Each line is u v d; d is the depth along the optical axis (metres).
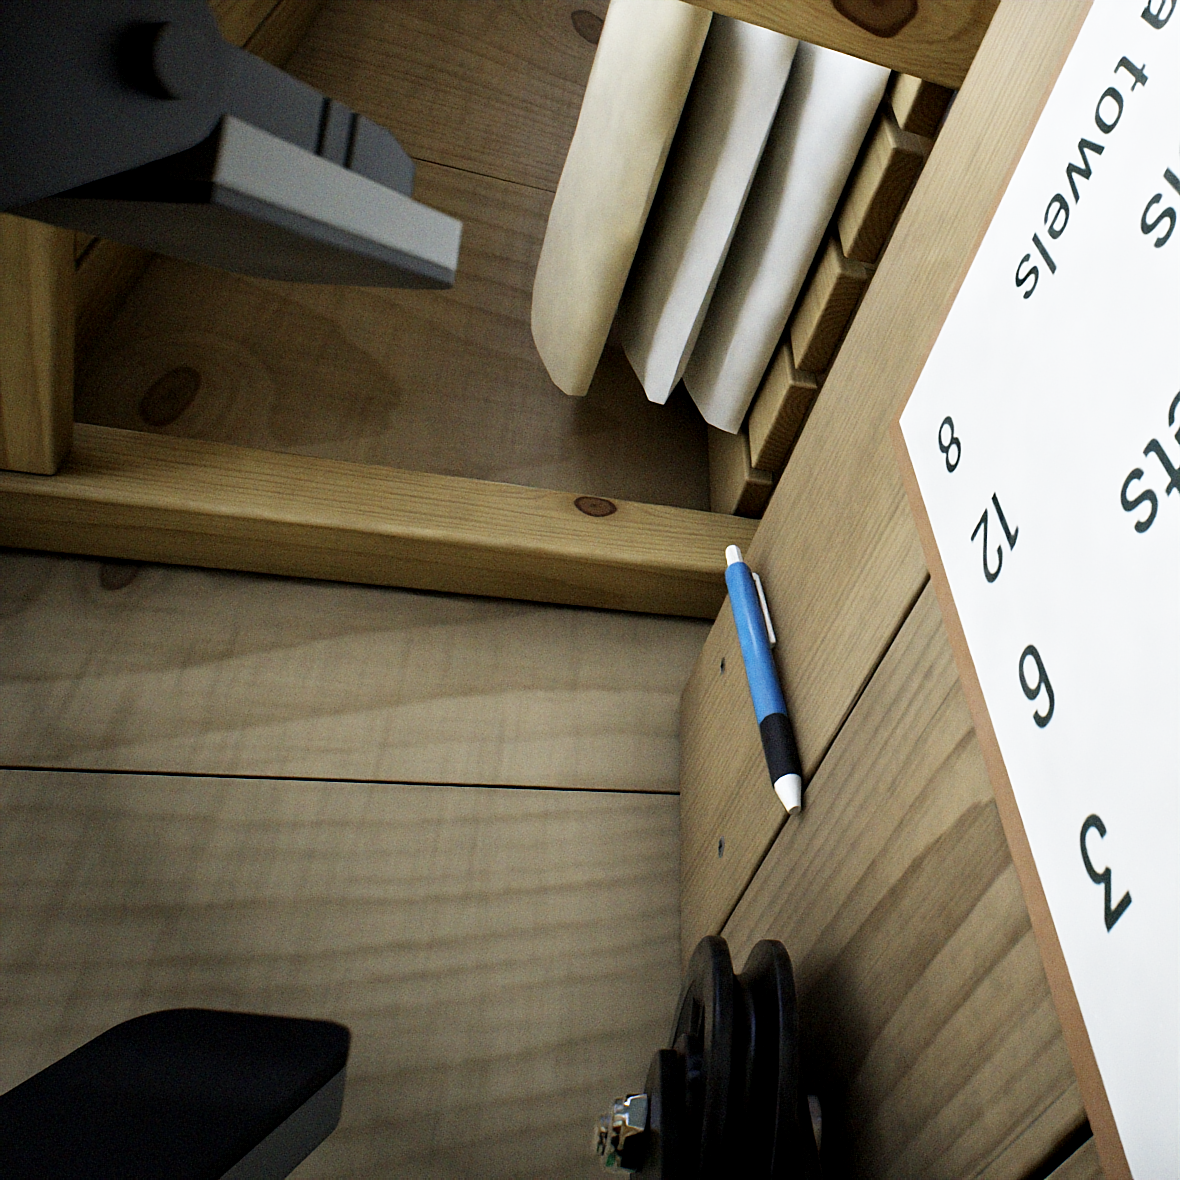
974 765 0.280
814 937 0.347
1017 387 0.295
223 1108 0.088
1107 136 0.280
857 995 0.311
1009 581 0.276
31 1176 0.079
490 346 0.733
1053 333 0.283
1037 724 0.250
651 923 0.480
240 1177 0.085
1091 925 0.216
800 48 0.557
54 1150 0.082
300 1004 0.407
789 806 0.374
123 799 0.437
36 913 0.397
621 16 0.533
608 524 0.589
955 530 0.310
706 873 0.462
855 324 0.444
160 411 0.588
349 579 0.545
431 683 0.528
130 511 0.494
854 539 0.392
